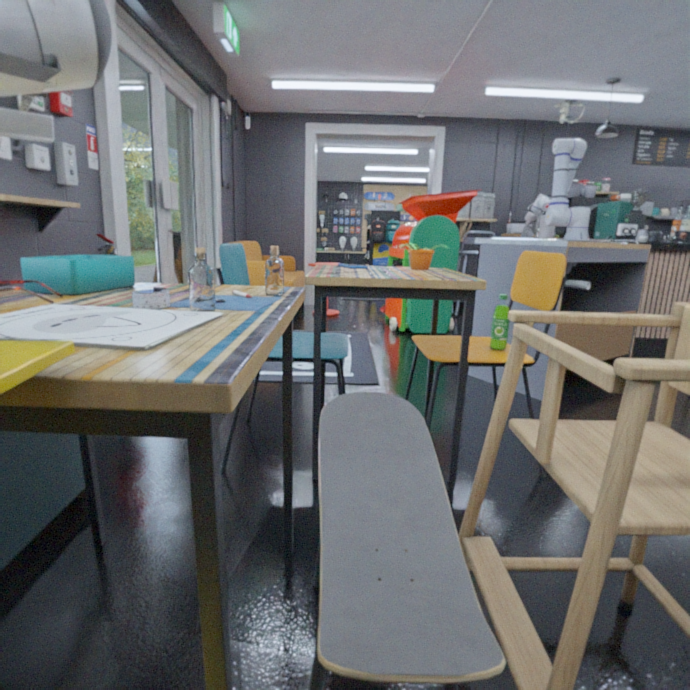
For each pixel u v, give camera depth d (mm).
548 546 1234
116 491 1448
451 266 3759
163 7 2513
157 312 640
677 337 802
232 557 1166
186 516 1332
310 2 2646
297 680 837
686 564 1161
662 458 697
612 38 2946
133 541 1213
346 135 5192
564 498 1473
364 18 2830
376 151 6948
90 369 384
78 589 1036
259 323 606
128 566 1118
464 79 3872
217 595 445
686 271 3102
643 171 5160
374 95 4402
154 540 1220
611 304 2942
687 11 2528
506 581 823
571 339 2424
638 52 3137
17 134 435
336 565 558
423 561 571
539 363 2389
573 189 4403
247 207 5335
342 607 493
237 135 4810
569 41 3032
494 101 4455
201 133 3775
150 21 2430
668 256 3079
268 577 1101
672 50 3065
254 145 5167
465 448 1823
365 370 2846
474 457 1748
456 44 3171
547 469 683
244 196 5250
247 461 1674
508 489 1524
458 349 1666
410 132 5092
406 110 4890
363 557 576
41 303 730
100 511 1176
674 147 5078
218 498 430
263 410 2170
